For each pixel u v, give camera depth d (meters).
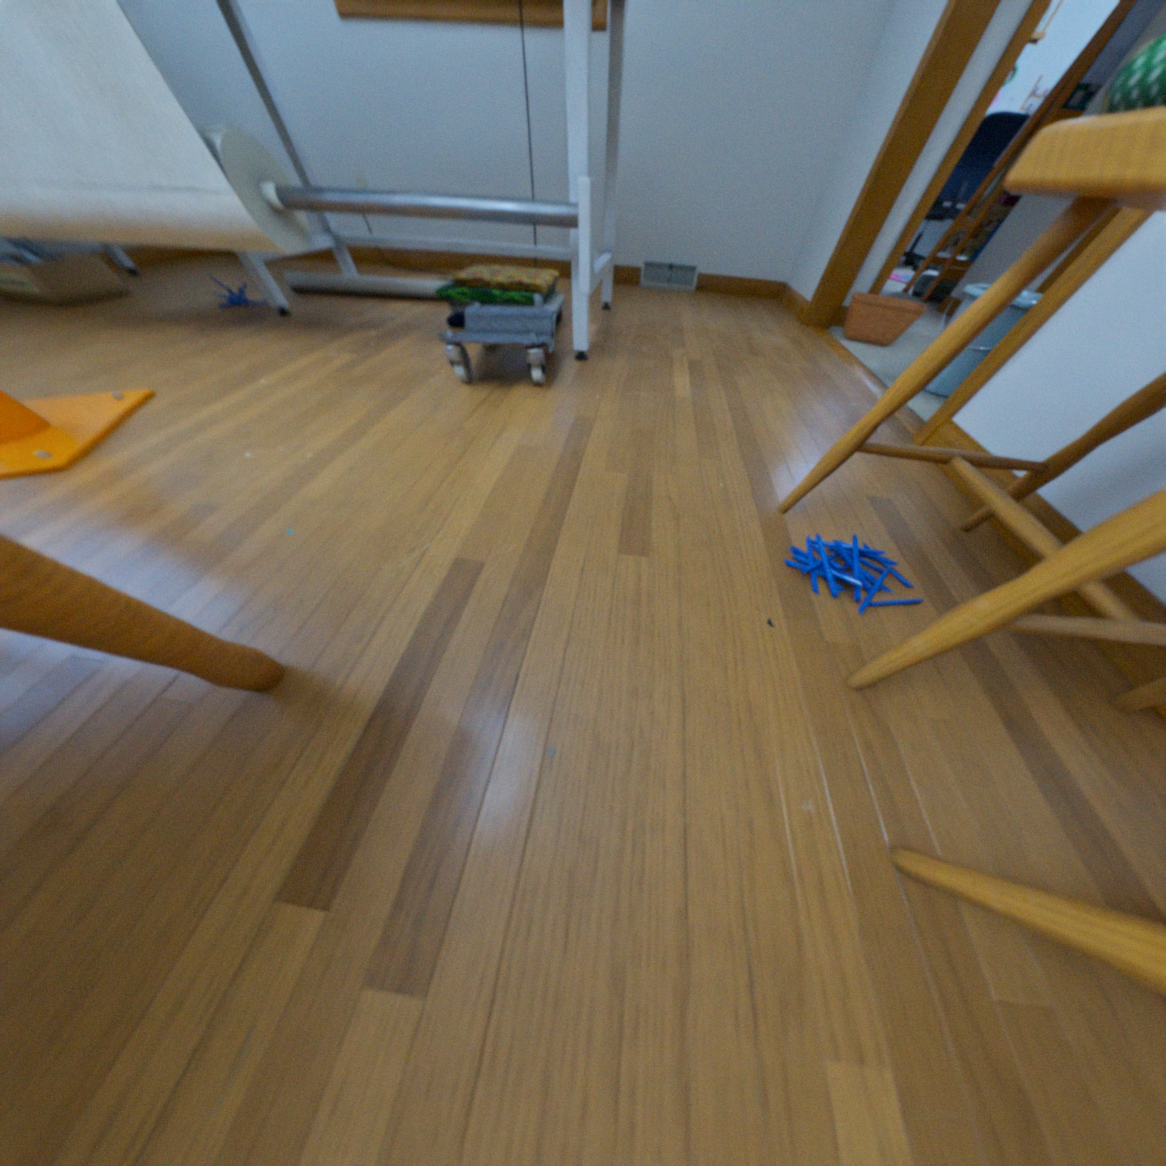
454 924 0.263
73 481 0.576
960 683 0.419
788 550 0.555
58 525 0.508
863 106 1.236
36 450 0.610
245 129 1.547
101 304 1.251
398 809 0.308
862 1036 0.236
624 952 0.258
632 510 0.596
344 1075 0.214
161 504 0.549
